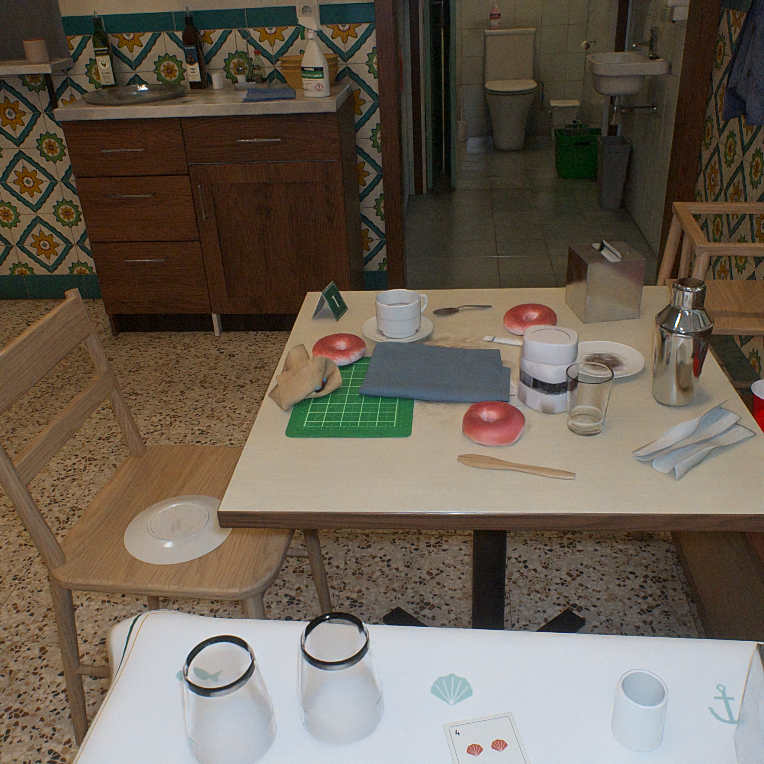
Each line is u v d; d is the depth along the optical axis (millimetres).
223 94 2870
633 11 4262
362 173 3206
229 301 3073
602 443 1038
